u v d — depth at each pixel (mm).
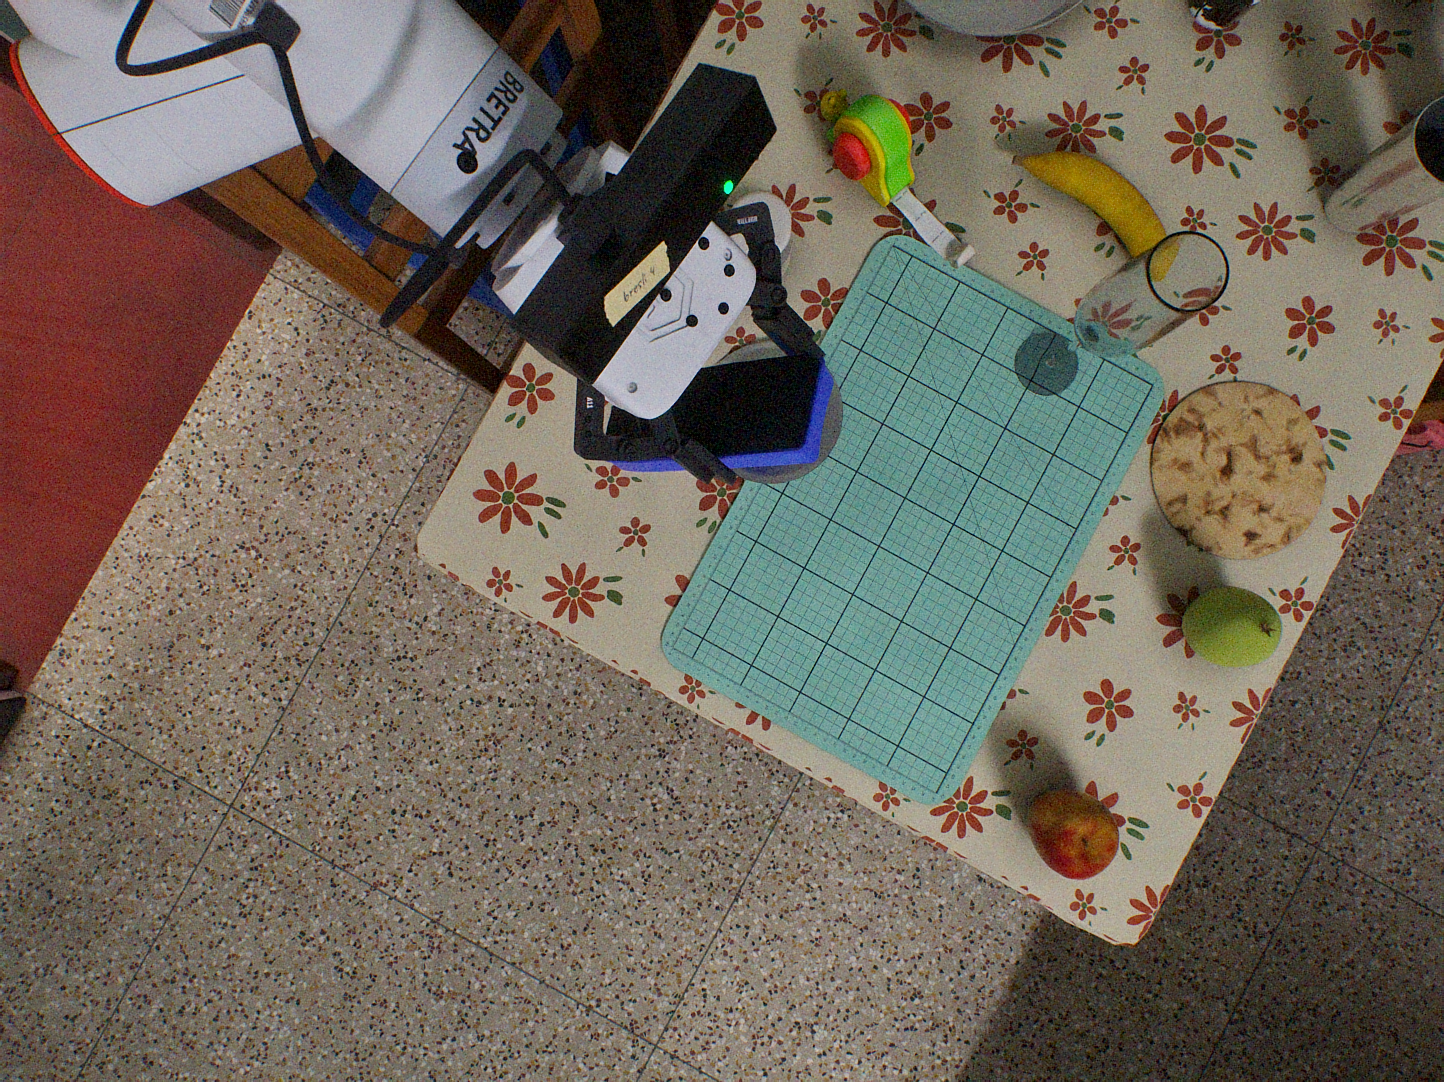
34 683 1439
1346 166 701
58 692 1438
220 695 1438
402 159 306
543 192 386
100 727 1435
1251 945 1421
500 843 1427
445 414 1458
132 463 1454
